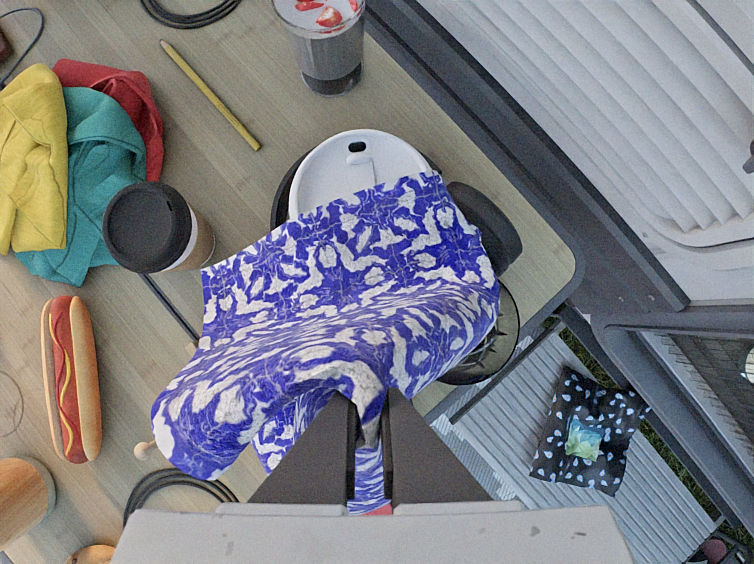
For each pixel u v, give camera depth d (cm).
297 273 28.3
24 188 40.0
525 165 49.4
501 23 35.8
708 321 42.3
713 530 86.7
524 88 39.9
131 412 42.8
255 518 7.5
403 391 17.0
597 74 31.2
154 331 43.2
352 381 13.6
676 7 21.9
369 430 13.3
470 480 11.0
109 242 33.0
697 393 68.2
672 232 36.4
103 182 40.5
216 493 42.4
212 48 44.9
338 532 7.3
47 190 38.8
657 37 24.7
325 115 44.5
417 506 9.9
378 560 6.9
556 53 33.3
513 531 7.3
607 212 44.3
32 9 44.6
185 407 15.6
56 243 39.9
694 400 68.8
